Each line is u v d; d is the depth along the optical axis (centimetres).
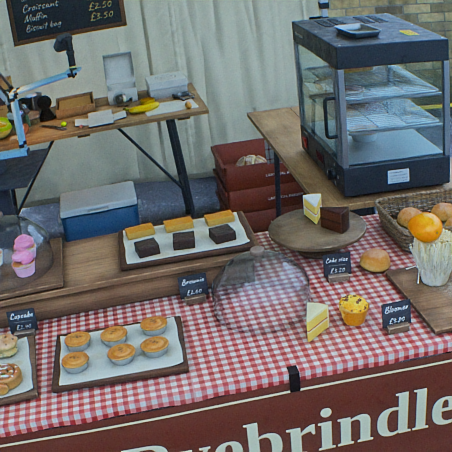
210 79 420.6
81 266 214.8
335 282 210.3
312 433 188.2
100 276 208.4
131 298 211.4
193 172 448.7
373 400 186.1
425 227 188.1
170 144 438.3
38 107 390.9
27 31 384.2
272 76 427.2
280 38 415.9
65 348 194.0
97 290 208.4
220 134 439.3
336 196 258.7
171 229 221.5
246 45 415.0
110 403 176.1
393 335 186.2
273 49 418.5
